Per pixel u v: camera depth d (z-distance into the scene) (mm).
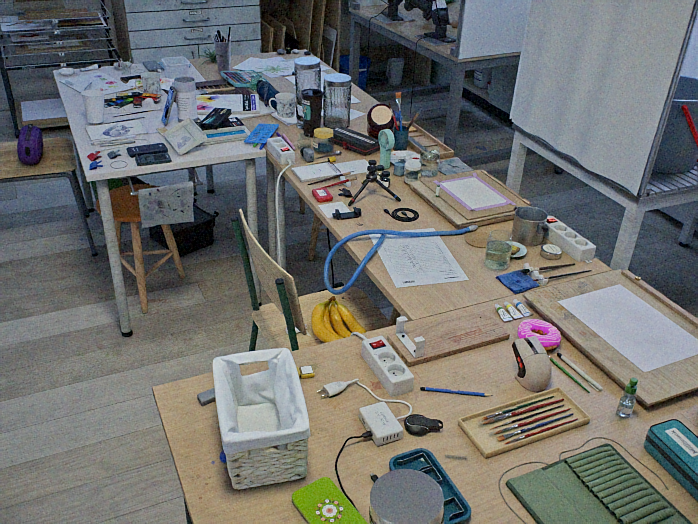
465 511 1264
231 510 1262
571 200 4025
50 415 2464
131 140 2684
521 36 3648
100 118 2789
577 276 1962
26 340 2808
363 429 1440
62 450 2331
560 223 2136
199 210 3475
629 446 1425
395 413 1482
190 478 1320
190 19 4603
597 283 1885
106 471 2262
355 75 4646
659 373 1579
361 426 1447
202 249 3441
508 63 3716
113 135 2701
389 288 1882
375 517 1029
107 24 4894
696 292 3254
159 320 2945
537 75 2593
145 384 2611
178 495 2189
